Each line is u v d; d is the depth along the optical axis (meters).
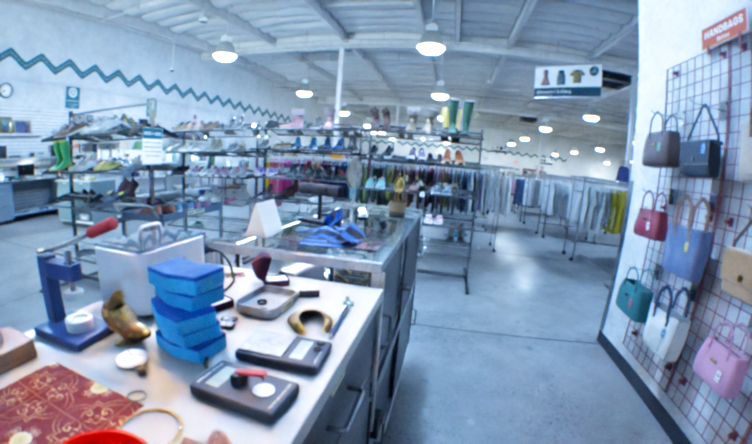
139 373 0.409
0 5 4.017
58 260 0.448
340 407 0.602
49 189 6.313
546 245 6.456
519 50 8.925
